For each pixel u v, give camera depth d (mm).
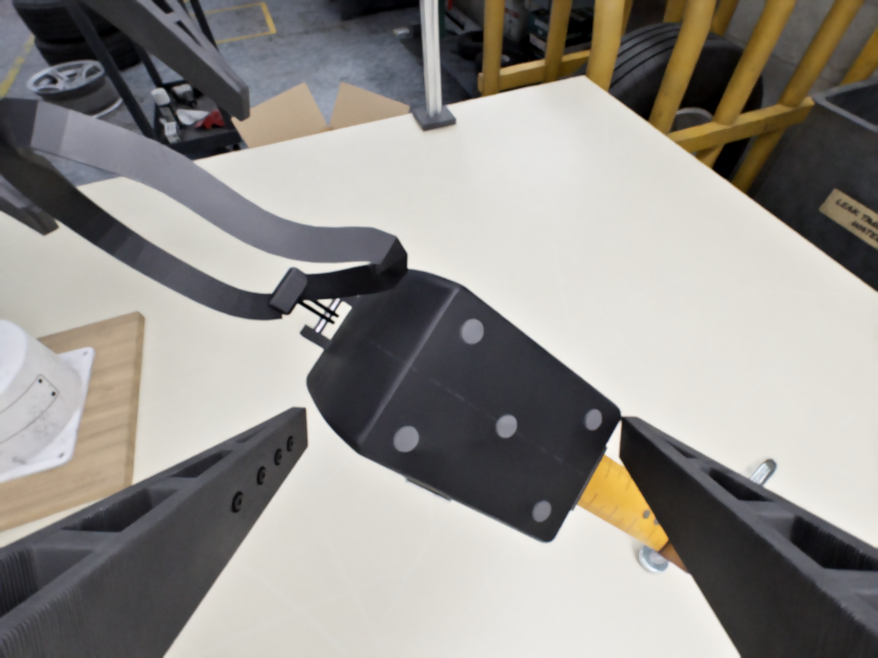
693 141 1115
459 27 3413
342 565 335
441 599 319
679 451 85
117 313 505
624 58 1192
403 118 756
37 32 2929
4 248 586
